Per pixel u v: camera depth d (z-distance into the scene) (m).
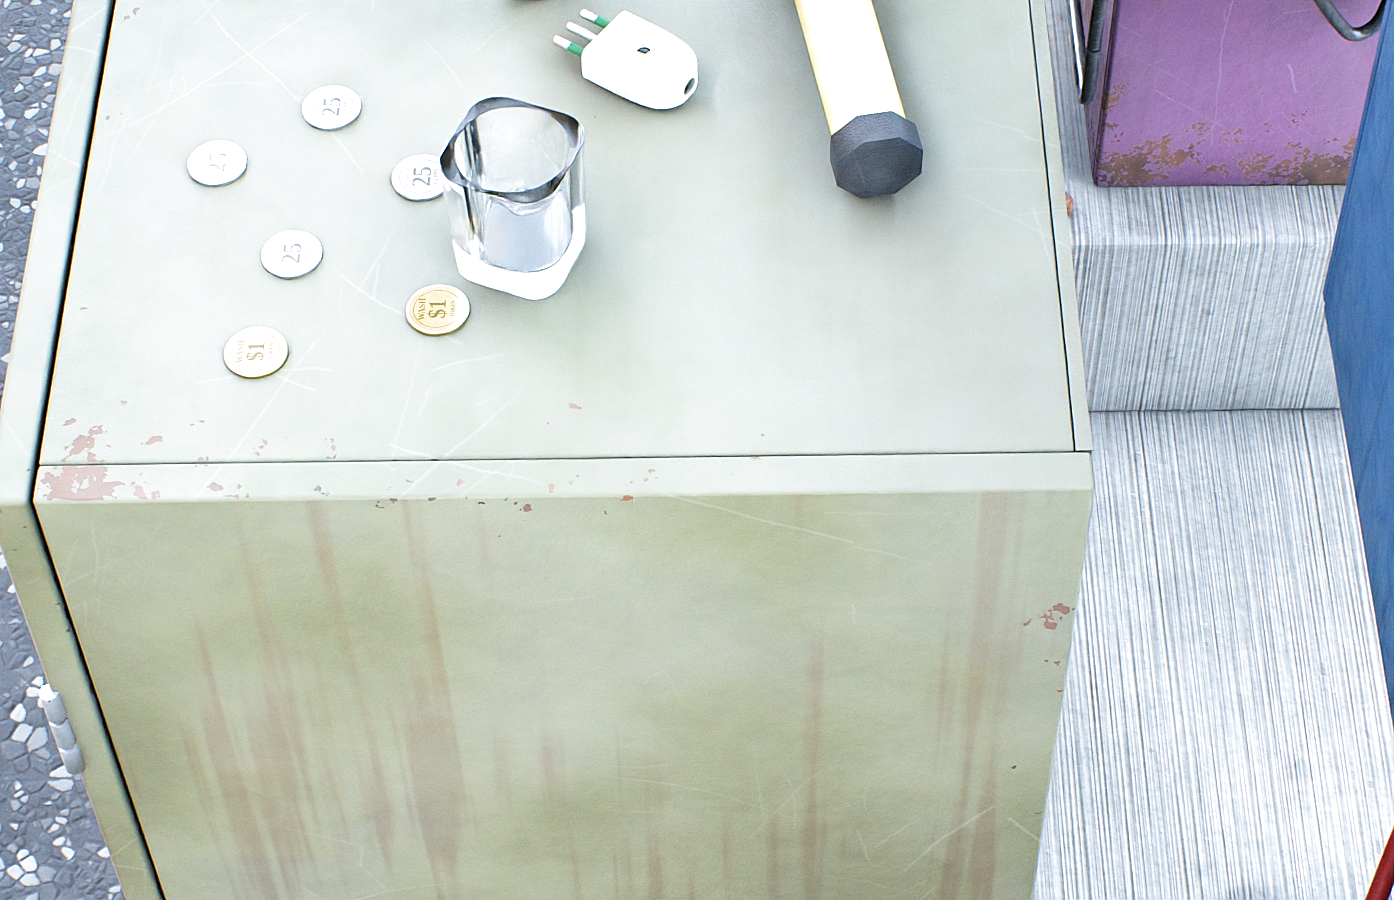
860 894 1.360
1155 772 2.033
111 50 1.260
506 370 1.151
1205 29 1.967
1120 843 2.000
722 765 1.269
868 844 1.323
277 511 1.122
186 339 1.163
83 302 1.176
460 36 1.260
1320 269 2.085
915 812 1.301
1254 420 2.213
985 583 1.161
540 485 1.117
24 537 1.139
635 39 1.232
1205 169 2.077
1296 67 1.996
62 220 1.206
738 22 1.262
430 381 1.148
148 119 1.235
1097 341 2.149
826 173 1.209
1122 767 2.036
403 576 1.156
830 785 1.283
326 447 1.130
